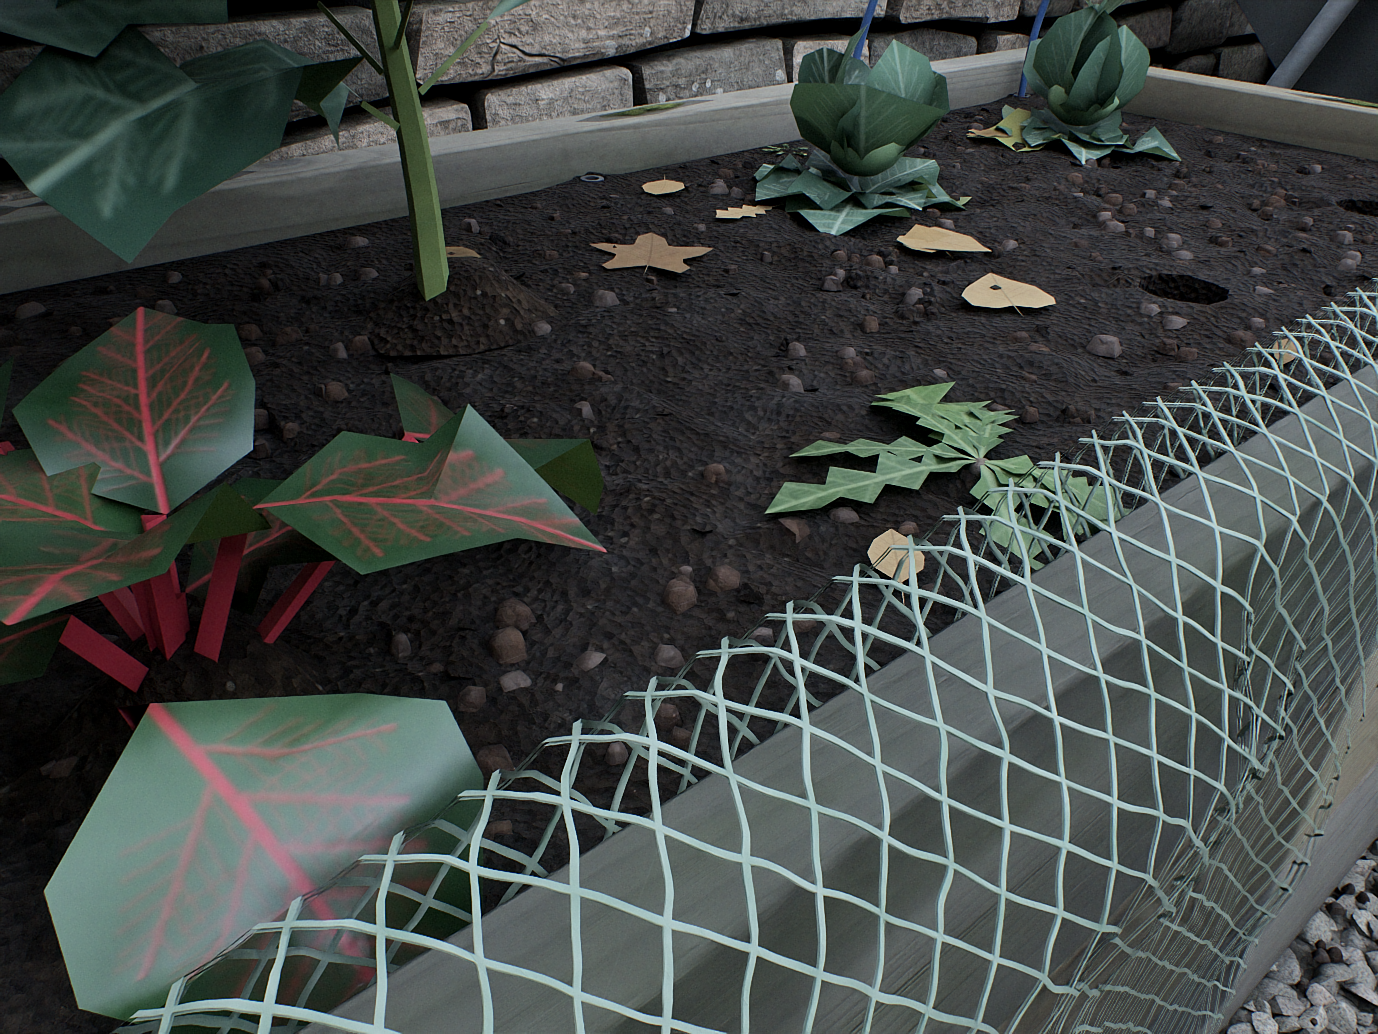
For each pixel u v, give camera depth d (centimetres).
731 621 46.0
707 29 119.8
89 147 45.8
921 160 102.4
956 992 40.6
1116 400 64.7
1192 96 129.5
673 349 69.2
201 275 78.3
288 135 96.4
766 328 74.1
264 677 39.1
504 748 39.2
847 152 94.2
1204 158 118.2
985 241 90.8
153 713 30.1
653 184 99.8
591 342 69.8
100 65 47.8
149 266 80.1
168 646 37.6
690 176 104.1
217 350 40.8
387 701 31.7
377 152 90.7
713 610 46.6
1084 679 36.7
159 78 48.8
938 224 93.6
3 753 38.1
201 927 27.9
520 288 73.0
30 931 32.5
